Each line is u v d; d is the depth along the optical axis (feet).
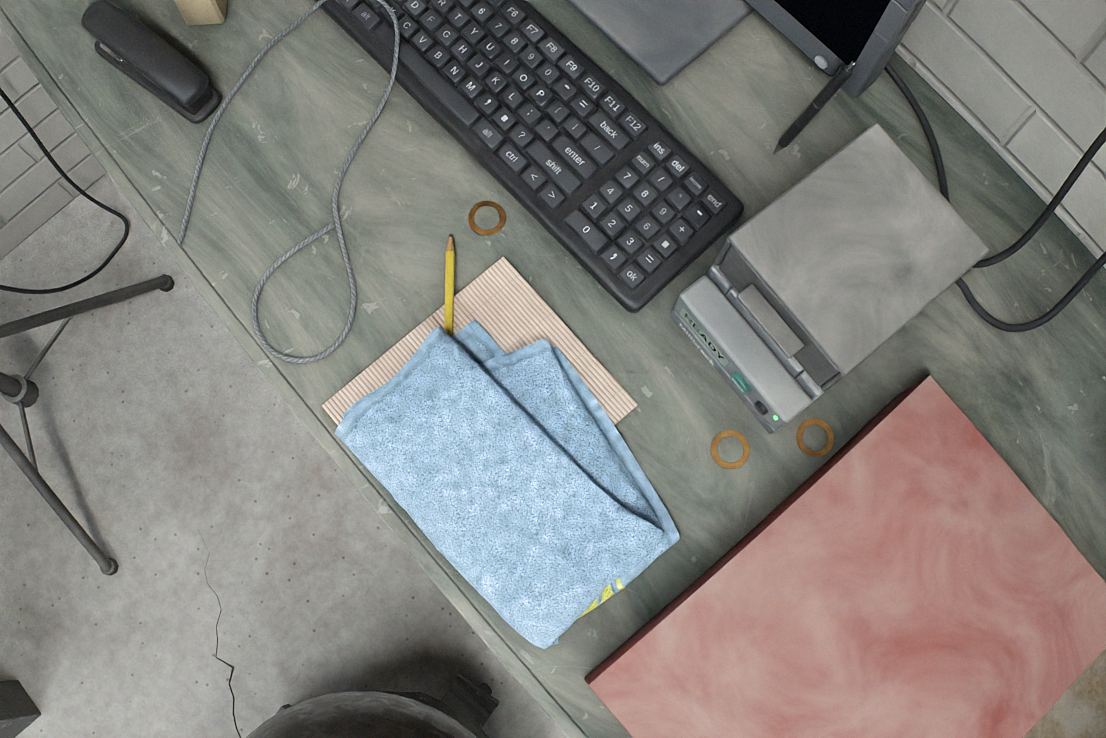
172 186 2.804
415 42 2.840
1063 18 2.285
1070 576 2.324
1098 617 2.299
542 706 2.480
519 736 4.745
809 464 2.623
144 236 5.349
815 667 2.276
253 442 5.082
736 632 2.296
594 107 2.781
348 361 2.683
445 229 2.774
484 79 2.808
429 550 2.567
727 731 2.242
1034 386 2.676
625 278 2.674
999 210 2.802
